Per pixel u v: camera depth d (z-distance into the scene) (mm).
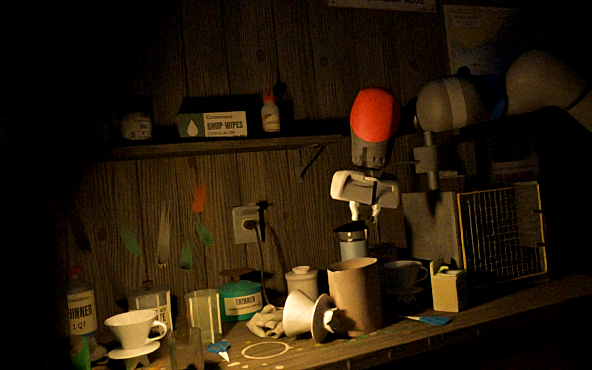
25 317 833
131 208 1481
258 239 1463
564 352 1344
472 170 1500
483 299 1347
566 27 2276
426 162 1631
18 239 838
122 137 1373
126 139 1360
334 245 1749
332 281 1142
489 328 1167
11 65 1370
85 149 1252
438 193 1402
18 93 1374
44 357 834
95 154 1261
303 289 1472
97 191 1445
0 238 834
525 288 1420
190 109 1567
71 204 1414
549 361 1320
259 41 1666
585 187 2283
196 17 1584
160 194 1516
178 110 1549
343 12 1803
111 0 1482
